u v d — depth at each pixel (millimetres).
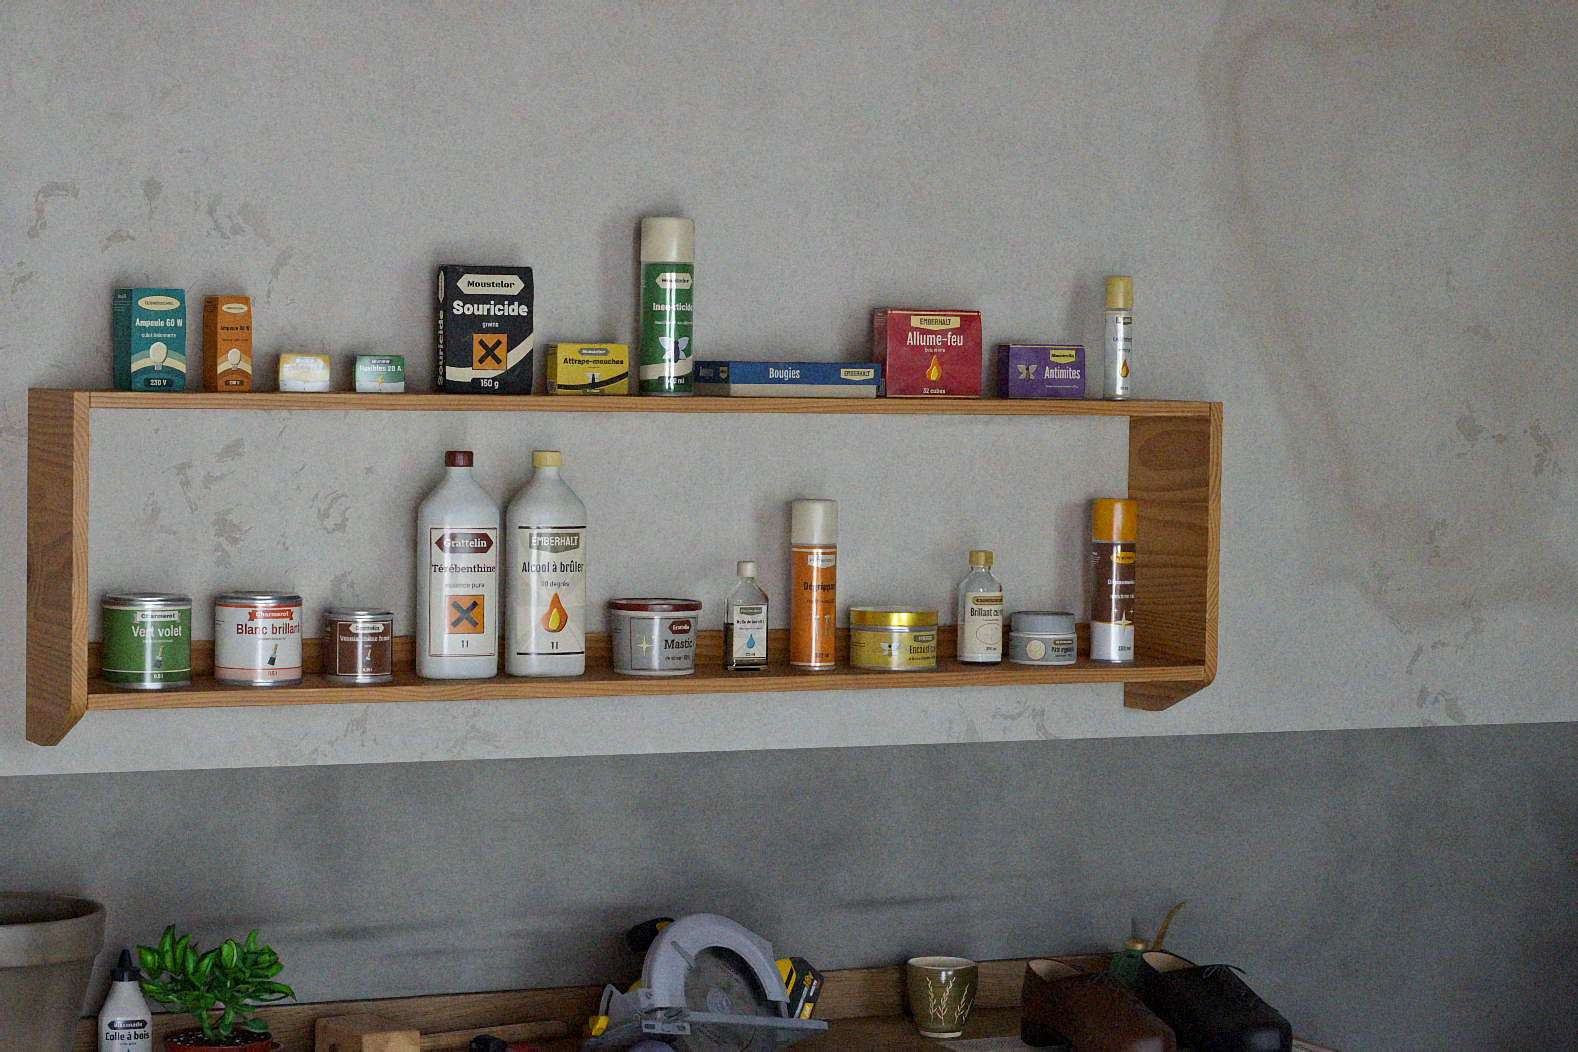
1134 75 4900
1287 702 5049
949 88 4786
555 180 4564
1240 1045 4459
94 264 4328
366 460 4479
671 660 4488
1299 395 5033
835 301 4732
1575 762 5257
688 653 4505
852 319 4744
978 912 4864
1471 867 5191
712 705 4689
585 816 4623
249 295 4408
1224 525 4993
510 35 4530
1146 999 4648
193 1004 4133
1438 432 5131
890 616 4612
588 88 4576
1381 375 5087
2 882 4319
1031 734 4884
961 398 4666
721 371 4519
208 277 4386
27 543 4305
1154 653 4866
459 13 4501
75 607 4133
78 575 4132
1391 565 5109
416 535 4511
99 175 4325
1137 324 4921
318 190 4437
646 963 4307
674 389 4490
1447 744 5163
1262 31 4979
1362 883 5116
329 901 4488
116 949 4380
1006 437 4846
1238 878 5031
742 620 4563
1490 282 5155
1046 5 4839
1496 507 5178
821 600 4592
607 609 4622
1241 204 4979
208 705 4205
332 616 4341
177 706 4190
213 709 4415
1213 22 4946
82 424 4126
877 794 4793
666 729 4664
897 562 4788
